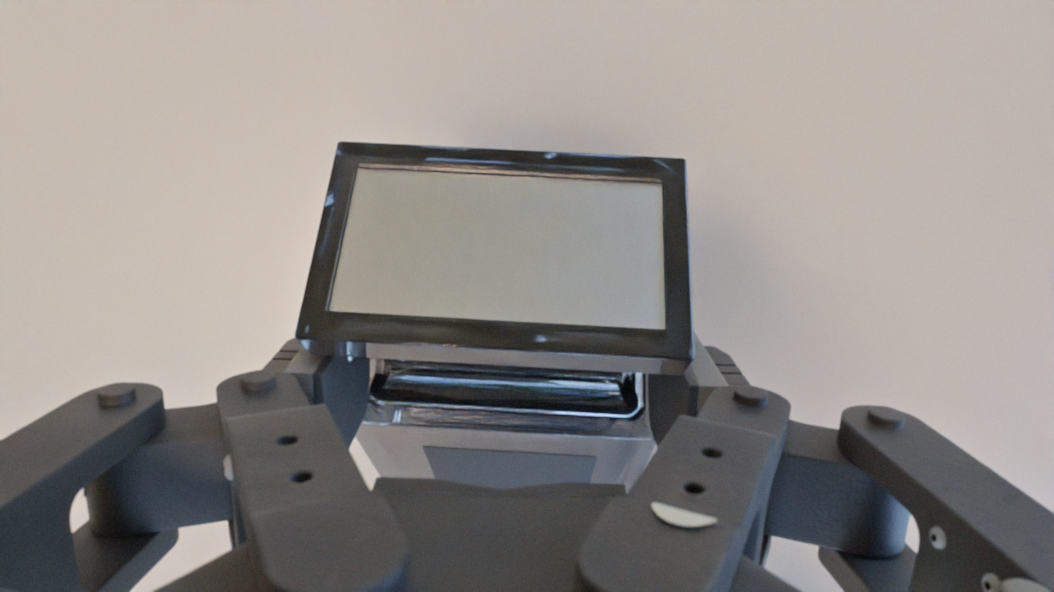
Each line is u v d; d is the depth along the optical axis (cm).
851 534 11.3
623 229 13.7
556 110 27.8
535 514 8.8
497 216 13.8
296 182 27.5
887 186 29.0
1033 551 8.2
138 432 10.6
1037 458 30.6
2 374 27.6
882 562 11.2
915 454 10.3
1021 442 30.5
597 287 13.2
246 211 27.5
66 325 27.6
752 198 28.7
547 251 13.5
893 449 10.4
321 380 12.5
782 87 28.3
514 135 27.8
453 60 27.4
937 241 29.4
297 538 6.7
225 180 27.4
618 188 14.1
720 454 9.1
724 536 7.0
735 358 29.3
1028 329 30.0
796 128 28.5
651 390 16.1
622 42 27.7
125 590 10.6
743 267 29.0
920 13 28.3
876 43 28.3
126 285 27.5
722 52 28.0
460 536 8.3
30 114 26.7
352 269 13.3
